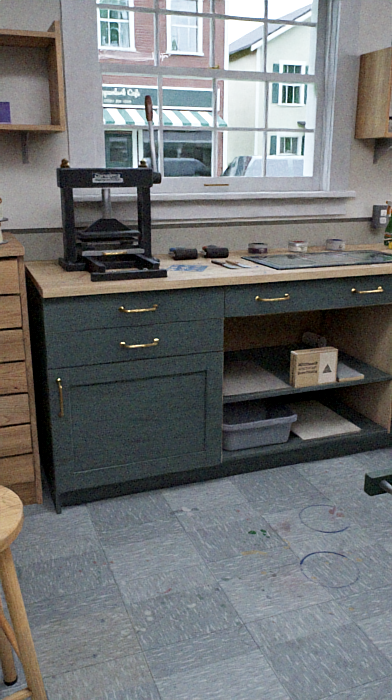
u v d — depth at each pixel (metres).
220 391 2.437
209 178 2.917
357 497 2.480
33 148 2.566
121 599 1.898
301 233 3.111
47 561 2.079
